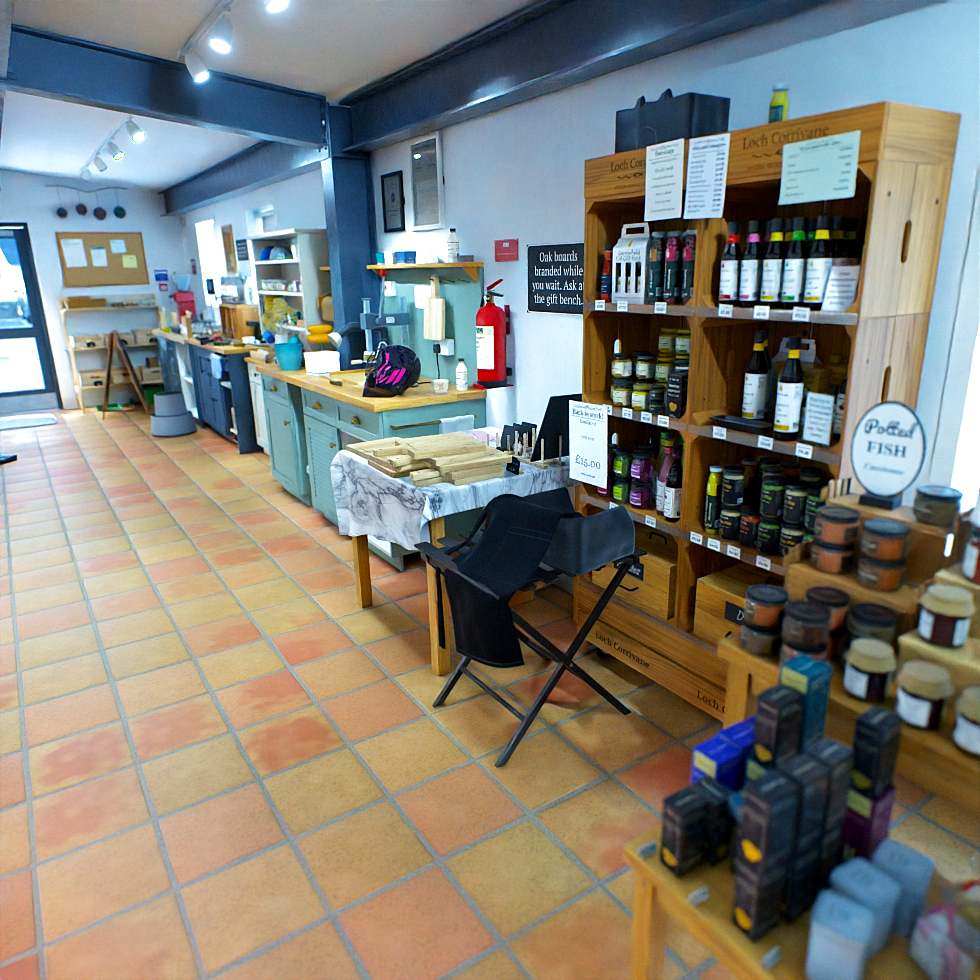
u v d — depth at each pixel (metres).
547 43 2.788
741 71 2.297
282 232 5.268
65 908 1.854
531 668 2.906
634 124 2.337
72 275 8.466
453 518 3.955
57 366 8.612
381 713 2.635
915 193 1.763
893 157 1.681
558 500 2.498
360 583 3.412
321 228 5.164
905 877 1.166
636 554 2.387
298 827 2.105
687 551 2.398
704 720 2.552
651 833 1.418
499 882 1.901
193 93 3.886
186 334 7.278
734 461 2.419
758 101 2.267
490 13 2.870
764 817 1.116
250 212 6.750
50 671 2.967
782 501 2.103
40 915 1.837
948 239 1.893
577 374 3.226
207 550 4.220
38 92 3.520
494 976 1.650
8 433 7.508
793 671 1.338
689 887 1.294
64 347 8.605
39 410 8.727
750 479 2.349
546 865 1.951
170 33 3.351
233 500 5.138
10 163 7.440
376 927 1.780
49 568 4.014
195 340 7.088
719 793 1.319
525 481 2.830
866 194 2.006
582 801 2.181
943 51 1.825
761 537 2.146
